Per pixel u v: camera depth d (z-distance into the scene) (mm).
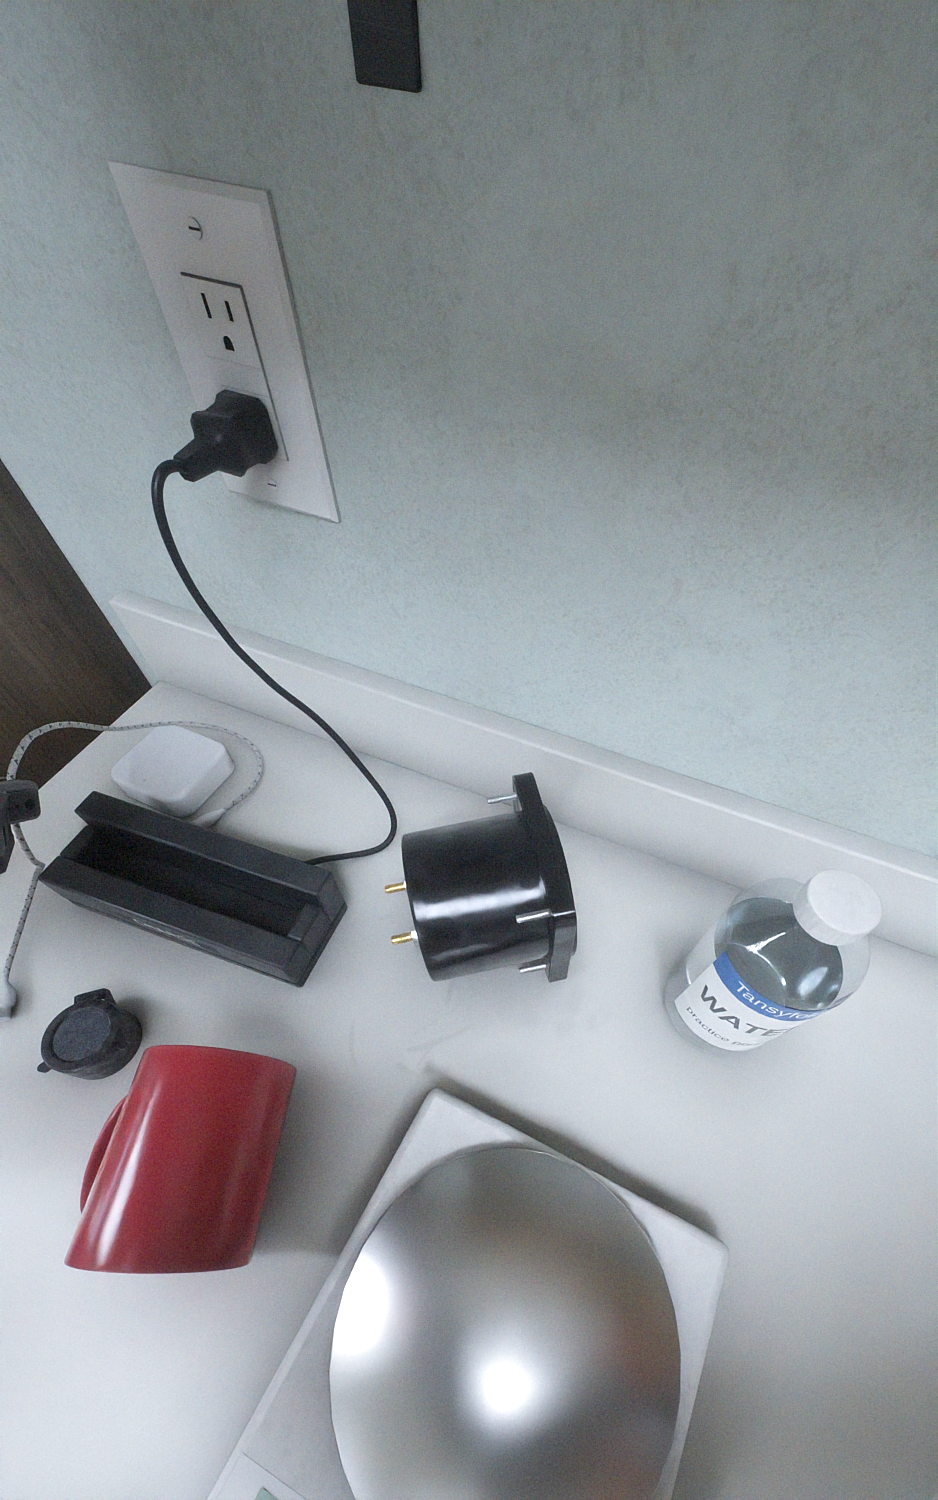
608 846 448
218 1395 272
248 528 357
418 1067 355
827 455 219
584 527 277
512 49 170
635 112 171
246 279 241
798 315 192
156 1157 251
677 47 159
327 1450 245
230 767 458
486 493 282
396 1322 262
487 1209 287
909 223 168
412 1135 310
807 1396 284
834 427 212
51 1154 320
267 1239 305
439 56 176
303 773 470
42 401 339
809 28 149
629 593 295
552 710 384
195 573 410
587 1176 297
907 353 189
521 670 366
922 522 225
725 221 181
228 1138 266
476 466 273
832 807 360
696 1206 324
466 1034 367
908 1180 337
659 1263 279
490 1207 287
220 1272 297
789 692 306
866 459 216
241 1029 361
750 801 376
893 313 183
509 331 226
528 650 351
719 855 412
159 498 258
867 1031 382
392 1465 238
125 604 445
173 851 373
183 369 290
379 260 223
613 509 265
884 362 193
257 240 229
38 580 439
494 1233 282
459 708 406
